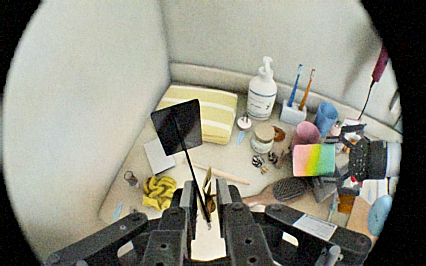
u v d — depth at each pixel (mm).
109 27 333
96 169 404
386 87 340
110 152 450
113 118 437
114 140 458
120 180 474
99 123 390
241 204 85
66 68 260
